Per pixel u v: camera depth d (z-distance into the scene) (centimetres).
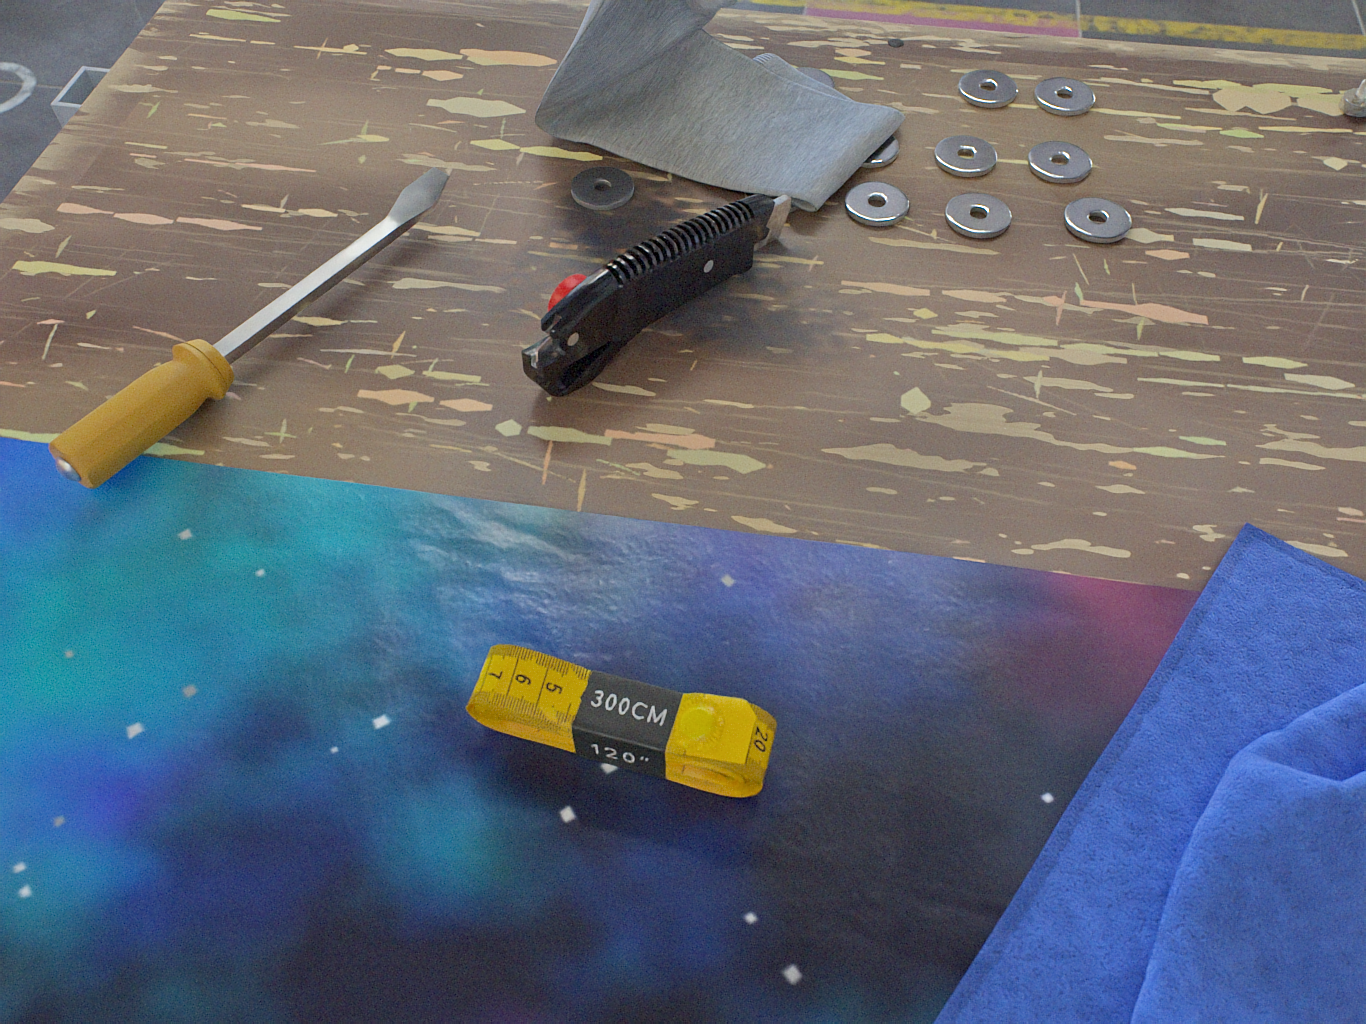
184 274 50.3
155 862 34.5
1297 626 39.3
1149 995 31.4
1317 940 32.3
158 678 38.2
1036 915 33.4
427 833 35.0
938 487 43.3
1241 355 47.5
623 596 40.2
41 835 35.0
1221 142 56.2
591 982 32.4
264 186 54.0
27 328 48.3
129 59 60.3
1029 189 54.1
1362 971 32.0
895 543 41.7
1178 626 39.5
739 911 33.6
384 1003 32.1
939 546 41.7
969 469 43.8
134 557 41.1
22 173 180.7
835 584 40.5
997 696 37.9
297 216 52.7
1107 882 34.0
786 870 34.3
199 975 32.5
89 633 39.2
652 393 46.2
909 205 53.4
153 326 48.4
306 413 45.5
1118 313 49.0
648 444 44.6
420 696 37.8
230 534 41.8
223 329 48.3
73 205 53.1
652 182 54.4
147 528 41.9
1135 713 37.3
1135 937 33.0
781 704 37.7
